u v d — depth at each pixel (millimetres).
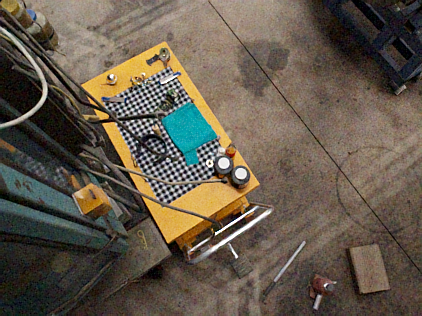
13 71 811
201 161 1879
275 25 3090
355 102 2865
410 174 2680
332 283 2277
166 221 1777
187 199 1814
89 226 940
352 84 2917
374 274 2356
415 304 2392
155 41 3019
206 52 2992
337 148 2737
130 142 1906
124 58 2962
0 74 797
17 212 550
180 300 2376
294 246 2499
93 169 1522
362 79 2933
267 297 2391
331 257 2480
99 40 3014
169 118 1927
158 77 2035
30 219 586
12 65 797
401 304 2391
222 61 2967
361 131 2786
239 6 3149
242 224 2542
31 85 880
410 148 2747
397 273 2453
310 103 2856
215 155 1891
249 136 2757
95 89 2005
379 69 2966
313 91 2891
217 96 2863
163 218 1782
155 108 1972
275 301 2384
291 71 2947
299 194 2618
